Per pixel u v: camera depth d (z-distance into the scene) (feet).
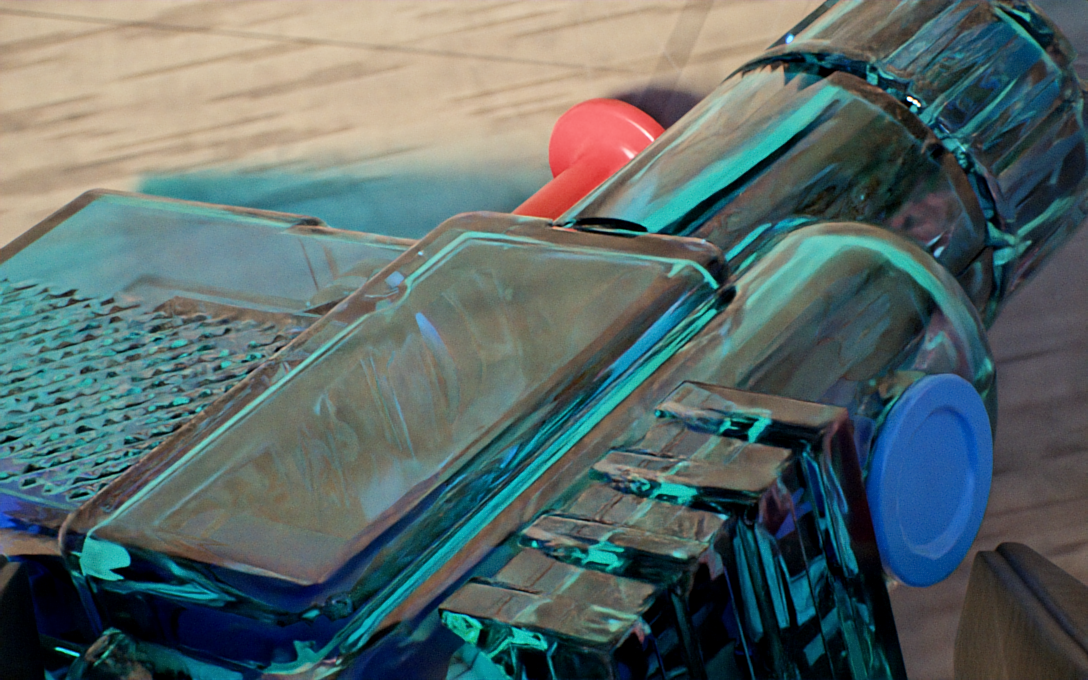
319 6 0.614
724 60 0.618
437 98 0.619
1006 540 0.649
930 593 0.653
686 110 0.621
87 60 0.616
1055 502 0.647
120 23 0.614
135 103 0.619
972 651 0.491
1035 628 0.433
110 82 0.618
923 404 0.458
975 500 0.477
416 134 0.622
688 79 0.619
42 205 0.625
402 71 0.618
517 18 0.615
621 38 0.616
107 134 0.621
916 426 0.457
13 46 0.615
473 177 0.624
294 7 0.614
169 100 0.619
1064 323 0.635
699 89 0.620
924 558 0.465
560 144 0.611
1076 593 0.443
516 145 0.623
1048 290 0.633
